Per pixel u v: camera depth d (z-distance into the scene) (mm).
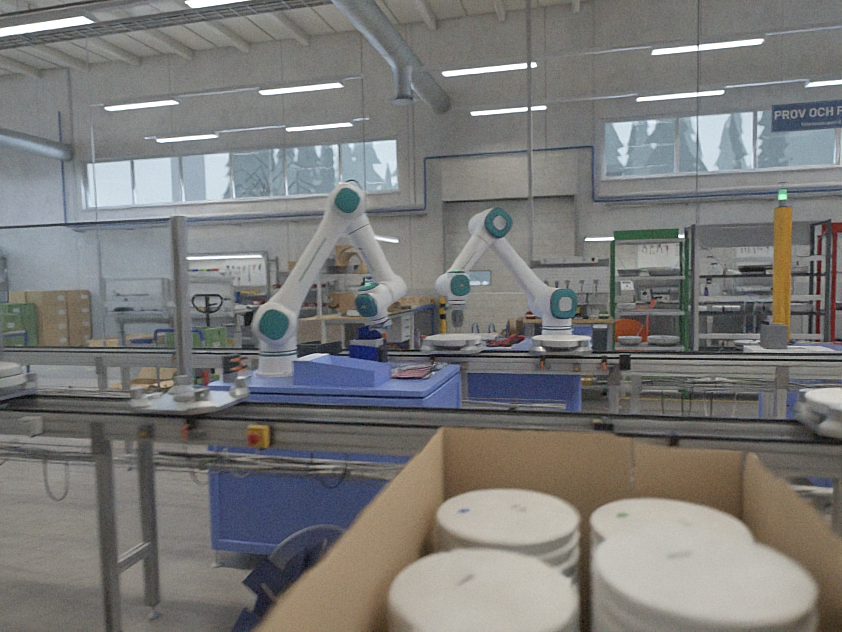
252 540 2980
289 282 3075
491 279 10815
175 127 12288
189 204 12311
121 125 12588
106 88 12613
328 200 3209
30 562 3119
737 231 6925
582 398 6889
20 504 3945
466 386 3923
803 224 6759
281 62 11639
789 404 4105
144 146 12491
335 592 995
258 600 2403
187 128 12224
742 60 9739
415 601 1104
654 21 10010
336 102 11430
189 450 2613
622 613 981
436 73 10937
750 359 3300
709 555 1089
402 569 1358
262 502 2952
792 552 1194
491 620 1038
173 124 12294
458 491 1749
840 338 6475
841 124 7562
